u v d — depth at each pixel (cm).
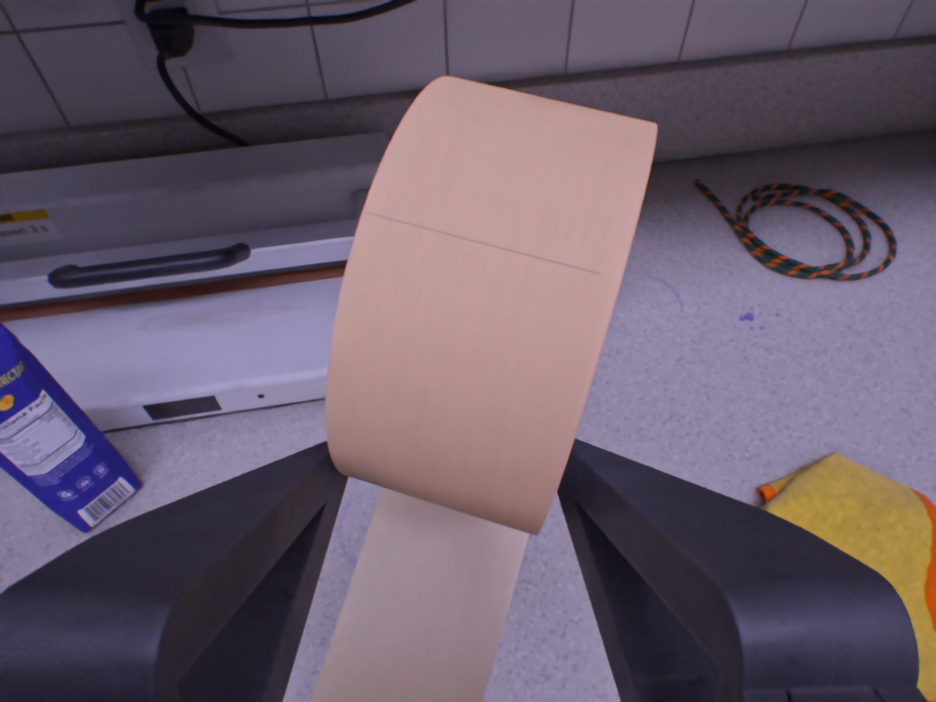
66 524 43.8
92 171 51.1
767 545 8.2
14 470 37.7
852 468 43.1
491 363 9.9
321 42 53.0
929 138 69.1
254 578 9.2
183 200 50.4
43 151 54.5
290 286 51.5
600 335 9.6
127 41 50.3
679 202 63.2
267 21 42.7
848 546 39.9
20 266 47.0
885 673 6.9
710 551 8.1
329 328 48.8
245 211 52.2
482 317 9.8
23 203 48.8
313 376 46.5
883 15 59.9
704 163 66.9
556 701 36.9
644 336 53.1
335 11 51.3
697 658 10.4
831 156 67.4
